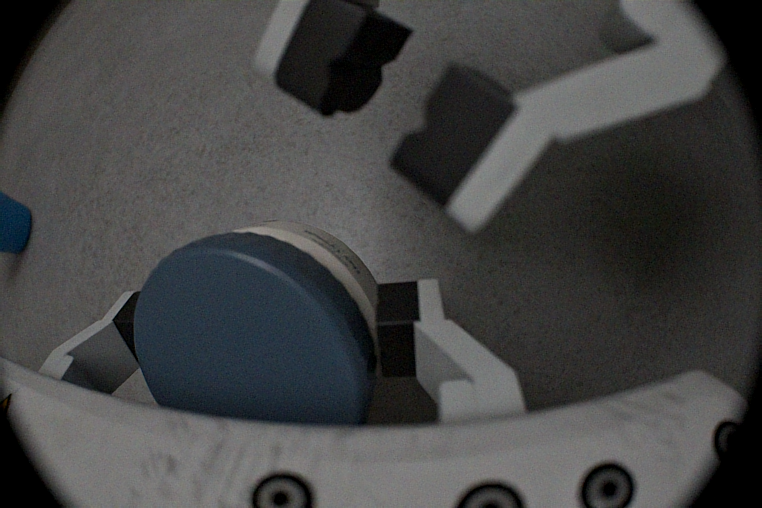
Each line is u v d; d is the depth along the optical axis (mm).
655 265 177
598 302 178
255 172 213
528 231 190
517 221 192
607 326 175
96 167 233
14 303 223
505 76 210
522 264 187
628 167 190
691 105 194
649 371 165
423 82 214
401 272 193
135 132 234
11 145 274
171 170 221
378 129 210
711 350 159
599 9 218
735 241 170
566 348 175
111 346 81
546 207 191
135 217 218
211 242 71
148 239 213
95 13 301
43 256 226
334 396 71
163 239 212
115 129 239
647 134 193
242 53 235
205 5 258
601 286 179
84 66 272
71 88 267
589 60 208
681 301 170
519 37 216
